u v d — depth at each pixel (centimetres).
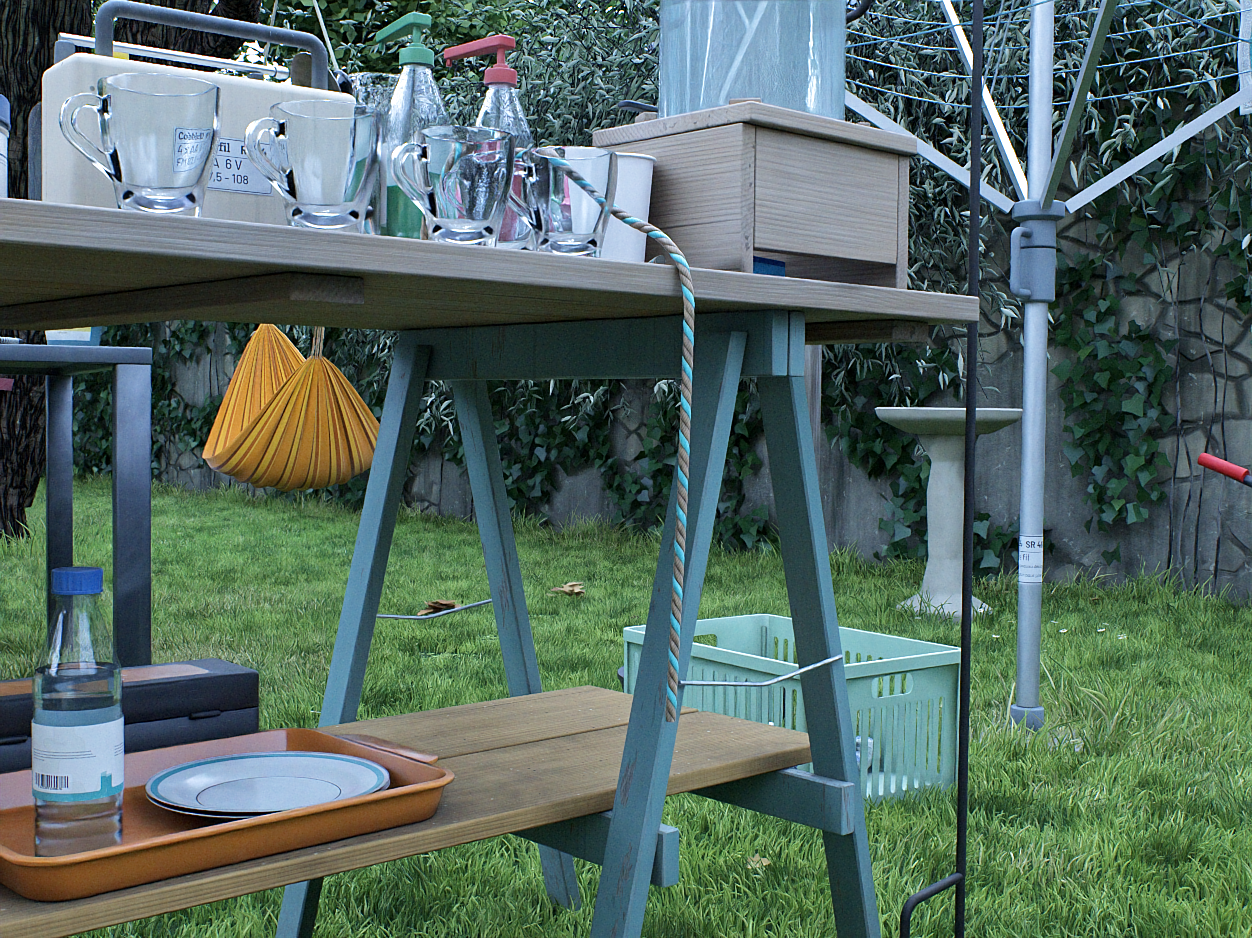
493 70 148.8
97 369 306.4
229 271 101.9
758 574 565.6
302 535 681.2
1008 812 242.3
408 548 652.1
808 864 204.7
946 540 453.0
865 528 616.4
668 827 131.0
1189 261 513.5
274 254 96.8
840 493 626.1
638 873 128.5
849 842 149.5
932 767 248.7
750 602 490.4
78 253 90.5
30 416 633.8
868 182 146.0
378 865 203.8
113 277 107.7
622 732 159.6
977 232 159.6
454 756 148.9
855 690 236.7
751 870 204.1
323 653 377.3
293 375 468.3
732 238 134.6
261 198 111.8
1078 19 478.4
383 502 168.8
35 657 356.5
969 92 503.1
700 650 253.1
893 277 150.0
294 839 115.2
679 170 139.5
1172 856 212.6
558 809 131.6
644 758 130.5
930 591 454.3
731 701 247.9
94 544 643.7
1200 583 512.2
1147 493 520.0
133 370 260.9
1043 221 289.9
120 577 261.4
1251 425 497.9
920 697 246.0
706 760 147.3
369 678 324.5
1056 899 194.1
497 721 164.5
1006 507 569.4
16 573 541.5
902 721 243.7
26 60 602.2
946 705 250.0
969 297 149.9
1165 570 521.7
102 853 103.2
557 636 406.0
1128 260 529.6
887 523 602.9
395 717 165.9
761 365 134.7
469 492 819.9
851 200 144.3
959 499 452.3
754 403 649.8
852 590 509.5
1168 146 290.8
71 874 102.6
